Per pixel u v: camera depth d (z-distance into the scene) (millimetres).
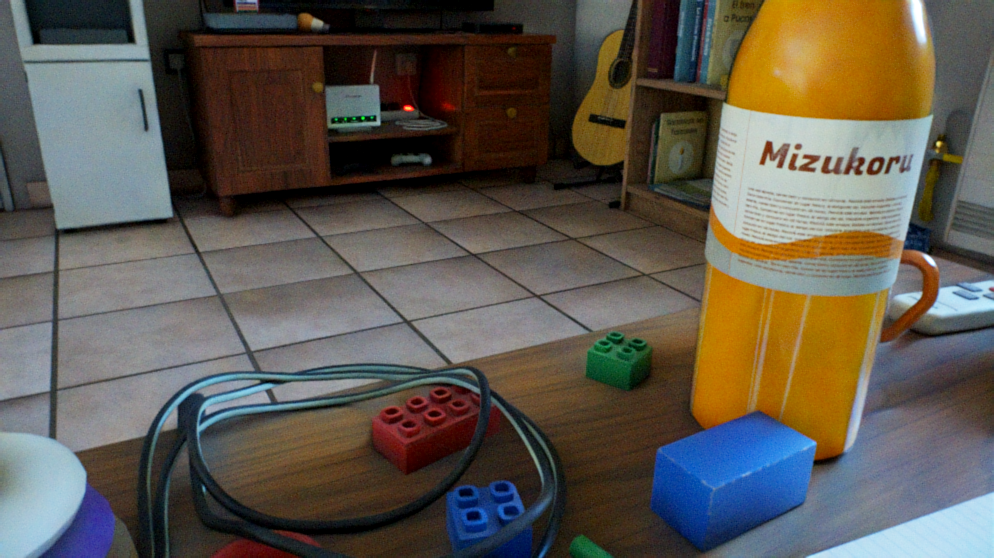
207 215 2322
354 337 1519
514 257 2013
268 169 2273
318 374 451
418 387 451
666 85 2214
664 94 2405
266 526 326
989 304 551
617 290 1801
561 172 3021
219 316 1602
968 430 420
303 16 2263
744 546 326
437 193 2650
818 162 324
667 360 493
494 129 2613
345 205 2470
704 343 400
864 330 359
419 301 1707
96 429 1180
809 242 337
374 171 2523
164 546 307
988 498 361
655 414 428
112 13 2058
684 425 418
